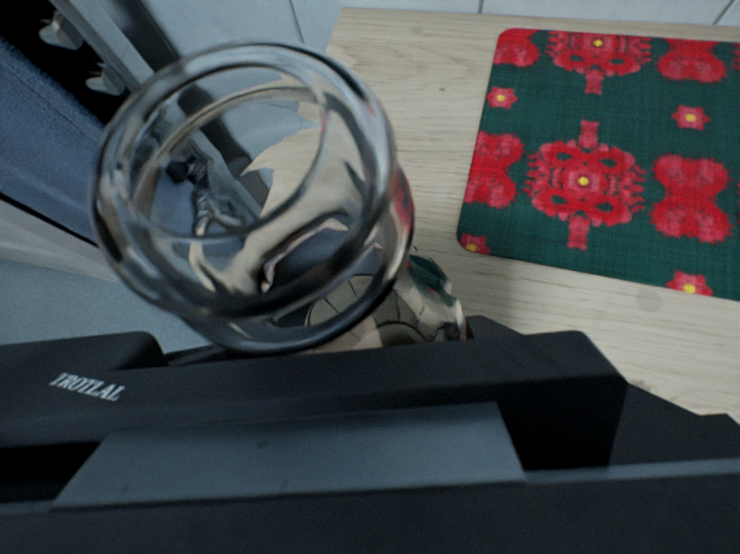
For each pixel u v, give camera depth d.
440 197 0.218
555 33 0.247
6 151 0.423
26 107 0.320
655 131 0.213
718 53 0.225
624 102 0.222
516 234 0.203
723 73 0.220
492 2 0.256
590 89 0.228
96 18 0.264
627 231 0.196
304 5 0.292
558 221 0.203
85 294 1.223
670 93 0.220
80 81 0.297
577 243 0.197
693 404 0.167
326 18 0.298
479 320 0.090
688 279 0.184
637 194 0.202
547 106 0.228
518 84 0.237
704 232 0.191
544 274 0.195
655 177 0.204
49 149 0.391
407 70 0.254
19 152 0.421
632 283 0.188
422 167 0.227
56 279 1.257
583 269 0.192
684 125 0.212
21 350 0.051
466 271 0.201
